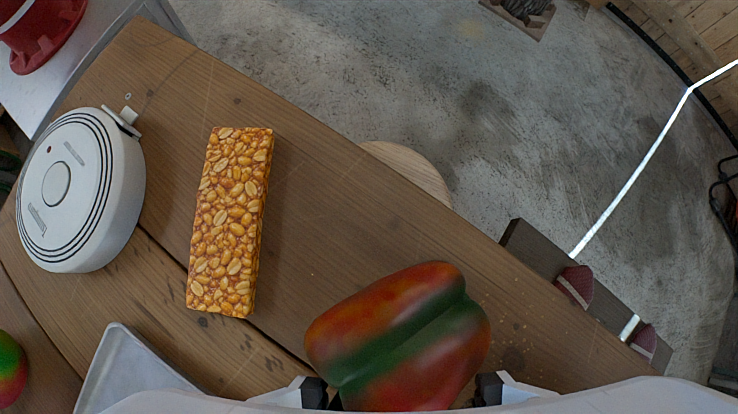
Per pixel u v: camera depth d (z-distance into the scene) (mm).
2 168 878
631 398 63
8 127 930
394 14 1087
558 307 184
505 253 188
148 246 177
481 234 189
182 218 181
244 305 161
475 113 1027
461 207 968
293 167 190
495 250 188
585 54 1125
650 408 55
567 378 176
